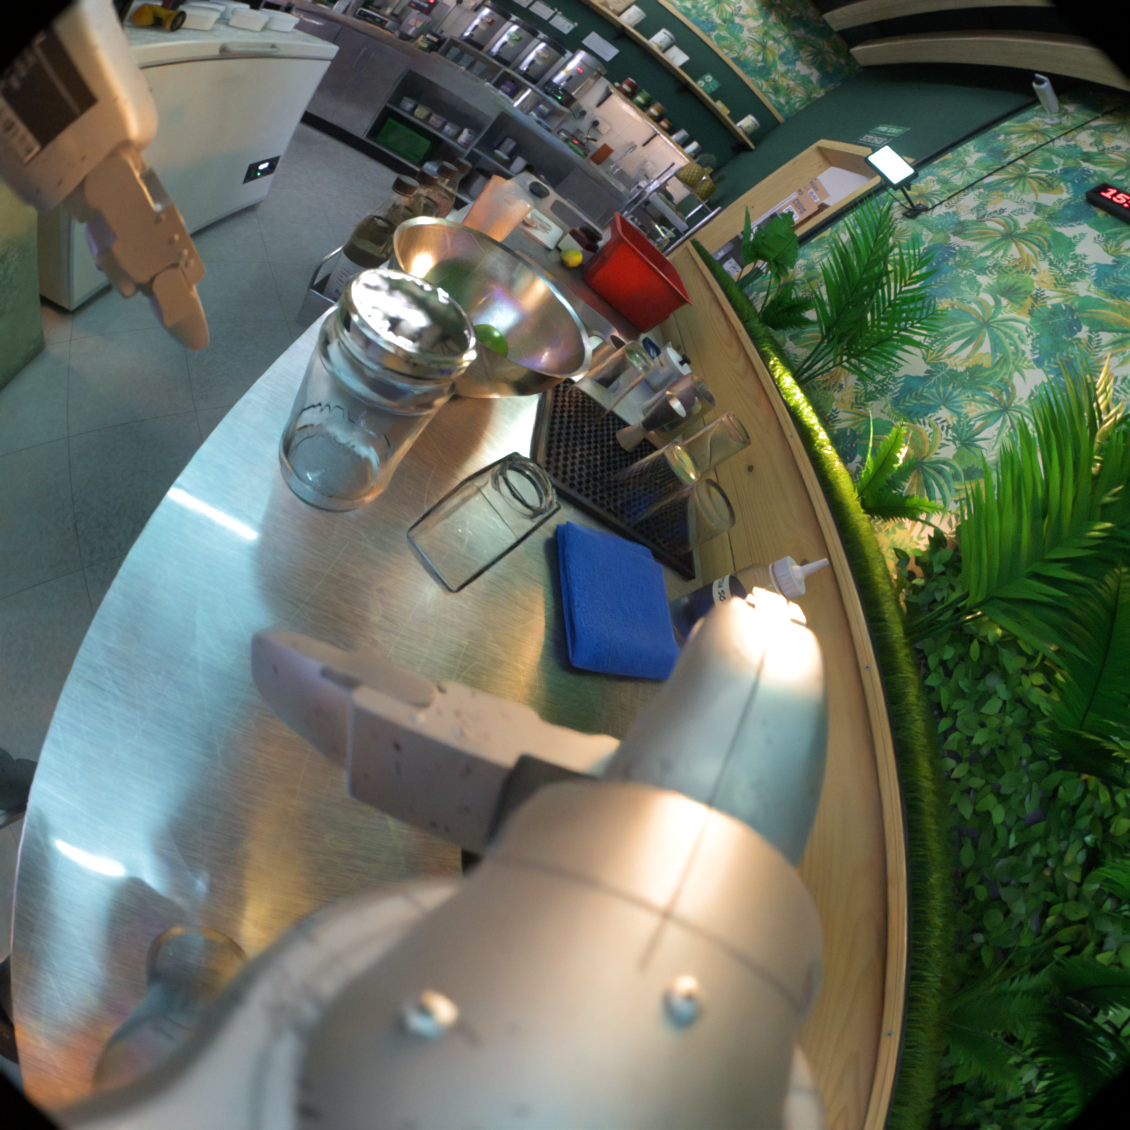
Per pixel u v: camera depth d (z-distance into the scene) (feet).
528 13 4.967
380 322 0.614
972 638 1.723
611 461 1.938
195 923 0.452
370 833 0.764
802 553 1.828
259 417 0.935
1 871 0.837
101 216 0.170
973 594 1.335
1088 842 0.763
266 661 0.307
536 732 0.282
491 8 4.413
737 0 3.994
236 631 0.746
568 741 0.281
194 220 3.167
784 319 3.306
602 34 5.427
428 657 1.033
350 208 5.792
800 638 0.313
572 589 1.403
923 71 2.970
